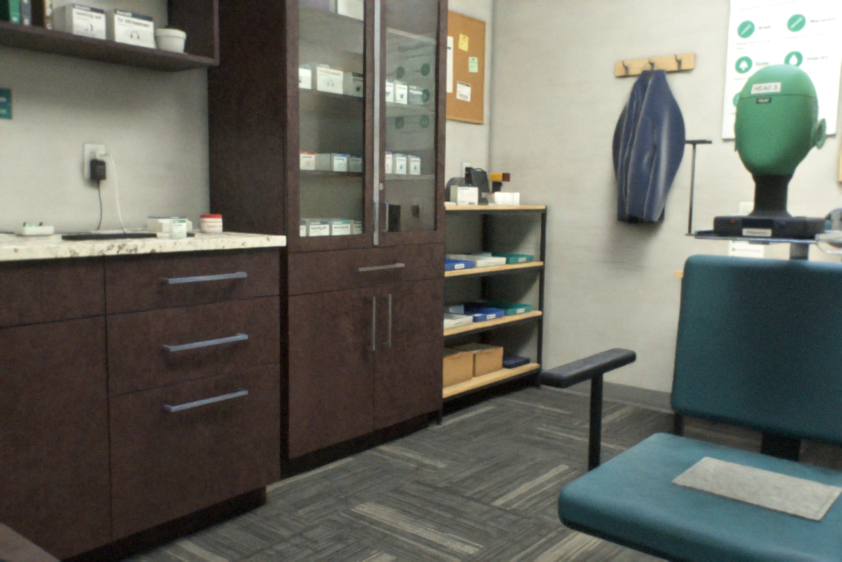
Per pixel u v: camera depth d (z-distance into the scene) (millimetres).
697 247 3574
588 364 1557
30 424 1865
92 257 1949
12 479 1844
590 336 3964
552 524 2434
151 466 2129
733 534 1232
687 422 3565
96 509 2015
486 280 4317
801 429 1606
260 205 2690
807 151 1442
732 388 1696
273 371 2440
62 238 2067
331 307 2796
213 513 2396
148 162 2681
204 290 2215
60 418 1920
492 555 2218
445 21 3175
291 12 2545
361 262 2900
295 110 2591
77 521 1977
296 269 2651
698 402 1741
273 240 2372
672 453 1606
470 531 2373
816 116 1445
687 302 1768
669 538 1280
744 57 3371
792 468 1532
